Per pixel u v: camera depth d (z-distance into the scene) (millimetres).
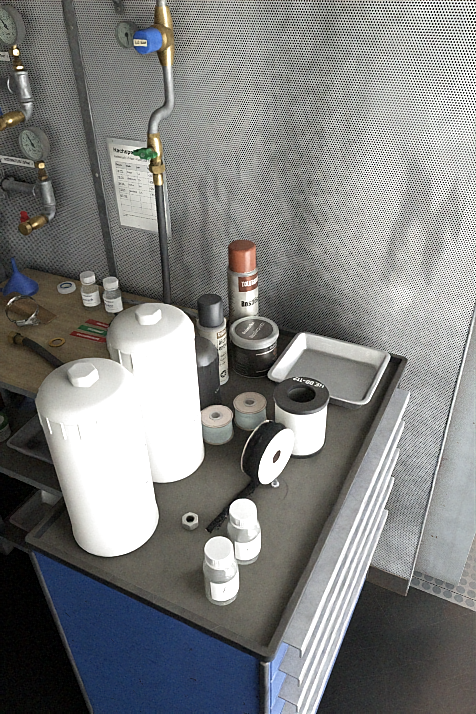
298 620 842
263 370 1228
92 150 1470
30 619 1830
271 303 1477
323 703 1607
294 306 1450
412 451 1527
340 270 1337
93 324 1548
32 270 1809
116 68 1320
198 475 1024
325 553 930
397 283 1290
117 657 1008
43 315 1574
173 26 1209
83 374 762
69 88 1406
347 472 1019
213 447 1078
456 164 1104
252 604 826
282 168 1268
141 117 1359
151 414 921
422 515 1635
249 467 961
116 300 1548
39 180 1537
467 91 1031
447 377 1361
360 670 1675
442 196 1147
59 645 1760
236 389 1210
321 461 1042
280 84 1173
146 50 1126
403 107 1093
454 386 1365
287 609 804
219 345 1163
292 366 1264
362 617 1802
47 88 1435
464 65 1012
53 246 1729
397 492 1631
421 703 1600
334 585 976
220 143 1303
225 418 1074
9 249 1827
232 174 1331
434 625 1775
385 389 1196
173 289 1603
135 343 855
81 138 1470
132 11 1231
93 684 1147
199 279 1542
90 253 1674
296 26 1101
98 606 925
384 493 1356
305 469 1027
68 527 943
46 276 1774
